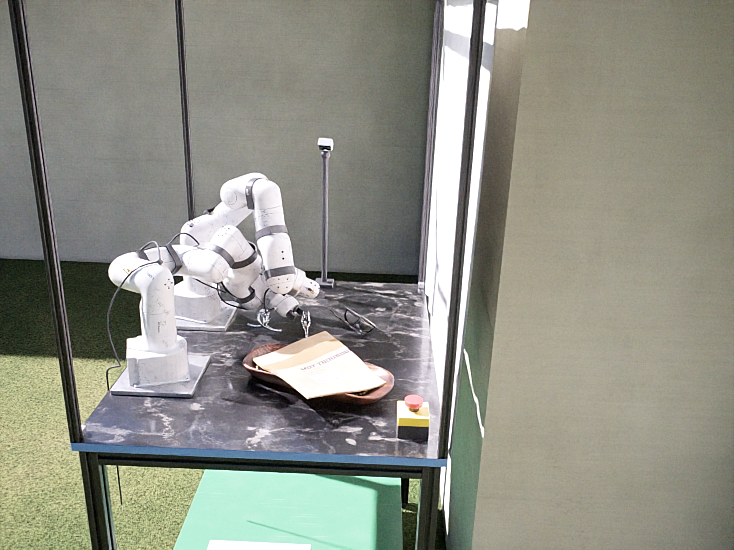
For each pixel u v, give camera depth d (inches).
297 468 57.97
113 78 180.03
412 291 90.80
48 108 183.41
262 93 179.94
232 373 68.97
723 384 64.06
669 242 59.48
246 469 58.15
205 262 69.66
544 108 55.94
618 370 63.96
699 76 54.63
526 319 62.51
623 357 63.48
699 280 60.59
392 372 70.13
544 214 59.03
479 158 48.98
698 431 65.91
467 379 80.50
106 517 60.72
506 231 59.69
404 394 66.14
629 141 56.61
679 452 66.81
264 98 180.37
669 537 70.38
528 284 61.32
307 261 195.84
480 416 69.34
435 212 81.39
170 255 70.64
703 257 59.84
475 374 74.10
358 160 185.16
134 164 187.86
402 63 175.99
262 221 71.76
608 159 57.19
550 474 68.25
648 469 67.62
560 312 62.15
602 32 53.76
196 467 58.24
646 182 57.74
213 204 190.99
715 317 61.75
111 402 63.28
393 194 188.07
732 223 58.69
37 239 196.59
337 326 80.01
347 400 63.01
